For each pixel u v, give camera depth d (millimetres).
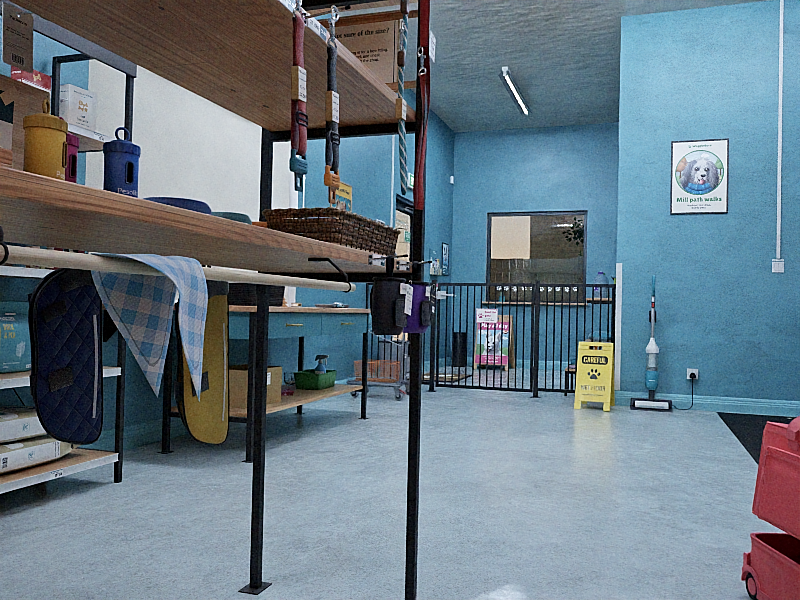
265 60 1353
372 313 1437
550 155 9546
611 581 1997
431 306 1640
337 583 1937
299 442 3953
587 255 9356
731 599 1889
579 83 7745
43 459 2679
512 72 7440
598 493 2977
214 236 950
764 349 5572
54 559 2070
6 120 876
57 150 718
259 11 1129
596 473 3351
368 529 2419
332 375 4693
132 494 2795
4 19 1172
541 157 9585
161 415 3939
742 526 2553
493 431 4465
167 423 3590
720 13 5735
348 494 2869
